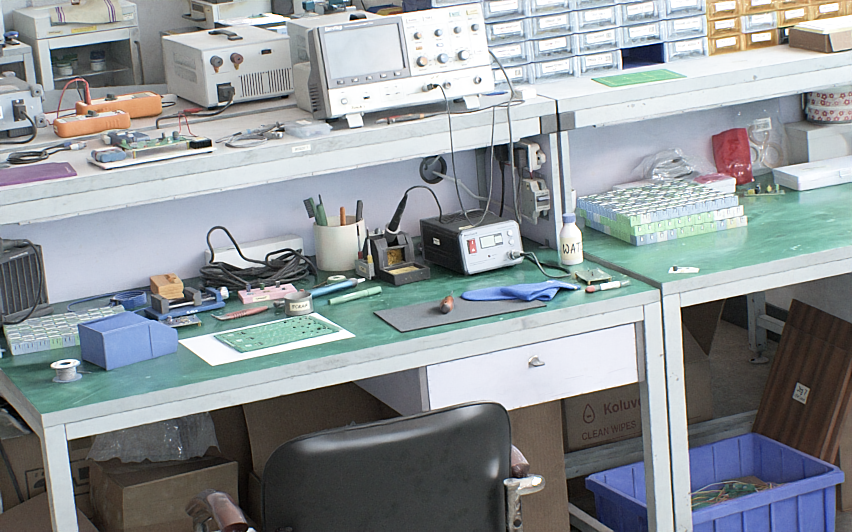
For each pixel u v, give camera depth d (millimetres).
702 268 4284
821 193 4839
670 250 4450
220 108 4738
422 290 4348
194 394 3856
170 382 3868
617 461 5163
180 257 4610
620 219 4547
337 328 4113
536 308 4138
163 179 4189
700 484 4967
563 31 4745
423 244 4564
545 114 4493
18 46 9149
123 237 4550
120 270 4562
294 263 4508
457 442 3515
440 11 4426
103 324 4075
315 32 4343
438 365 4049
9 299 4361
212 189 4234
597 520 5161
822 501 4727
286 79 4777
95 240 4527
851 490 5066
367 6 9205
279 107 4701
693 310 5533
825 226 4534
